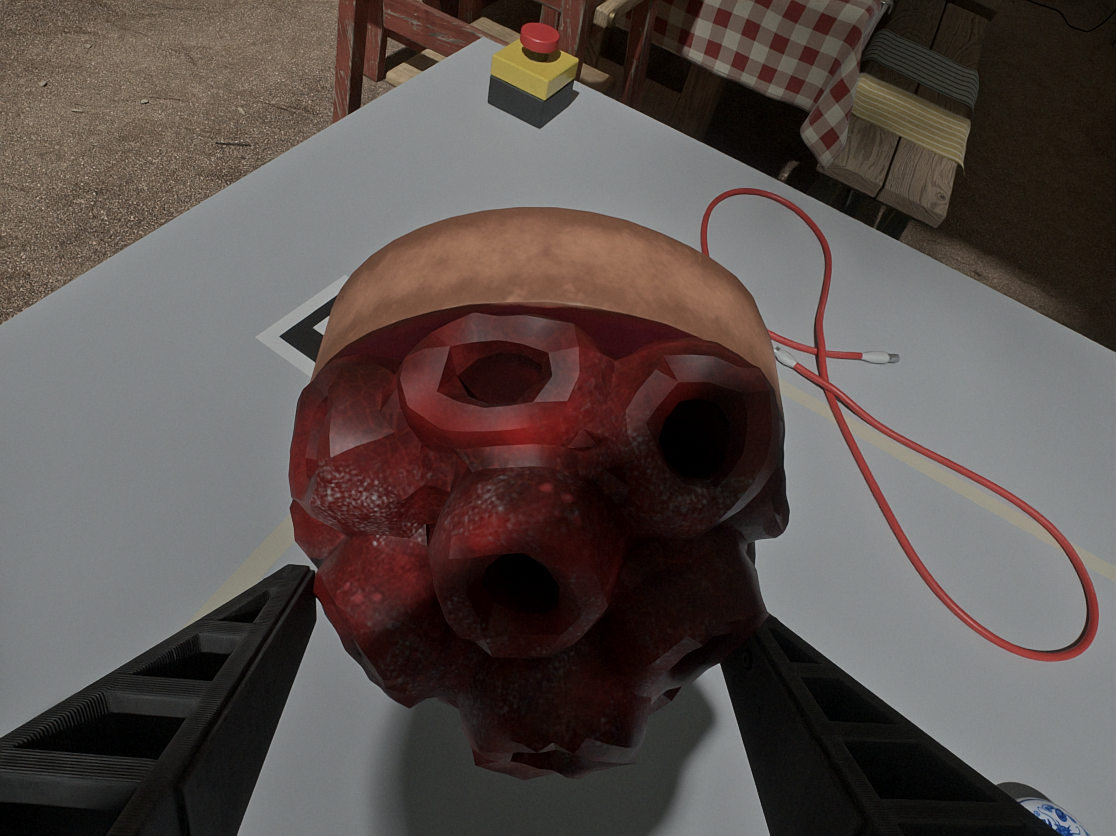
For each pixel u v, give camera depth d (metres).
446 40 0.990
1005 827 0.078
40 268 1.422
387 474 0.099
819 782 0.086
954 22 2.071
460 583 0.091
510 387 0.106
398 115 0.674
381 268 0.113
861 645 0.436
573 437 0.095
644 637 0.099
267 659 0.096
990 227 2.276
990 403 0.597
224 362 0.467
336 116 1.117
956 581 0.480
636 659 0.101
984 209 2.339
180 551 0.388
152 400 0.440
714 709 0.395
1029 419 0.595
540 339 0.092
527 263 0.101
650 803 0.359
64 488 0.395
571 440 0.095
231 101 1.874
